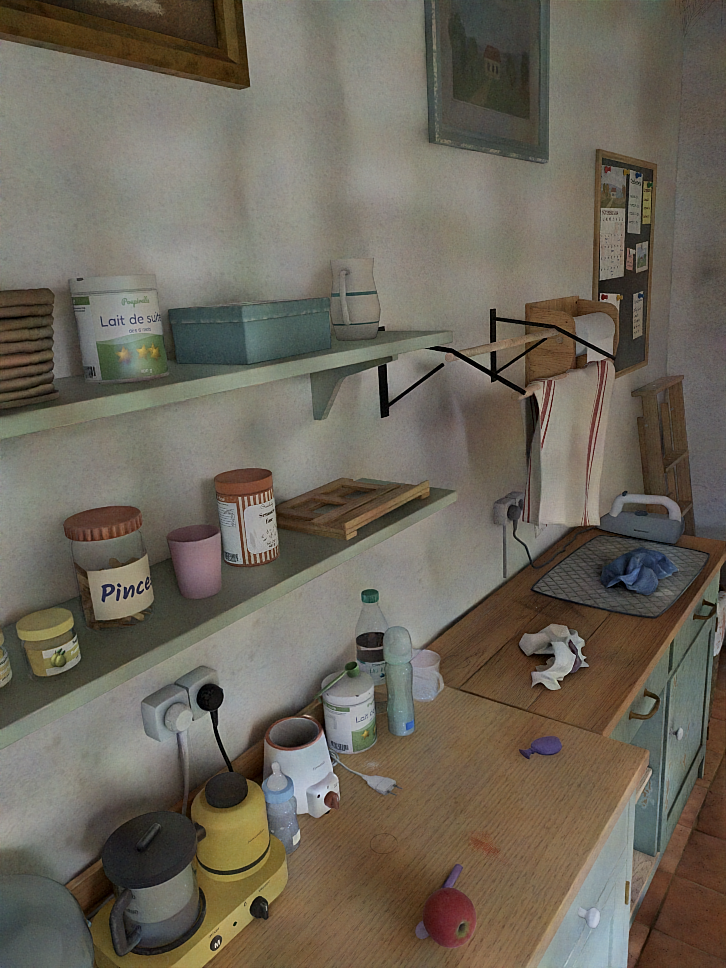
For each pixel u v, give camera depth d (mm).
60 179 947
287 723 1297
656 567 2102
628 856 1407
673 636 1842
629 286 2758
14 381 731
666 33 2776
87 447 1024
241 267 1212
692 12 2907
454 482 1878
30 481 963
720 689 3127
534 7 1900
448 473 1847
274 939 1016
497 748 1389
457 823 1208
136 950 951
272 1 1197
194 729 1253
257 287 1247
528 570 2237
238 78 1121
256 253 1235
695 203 3075
